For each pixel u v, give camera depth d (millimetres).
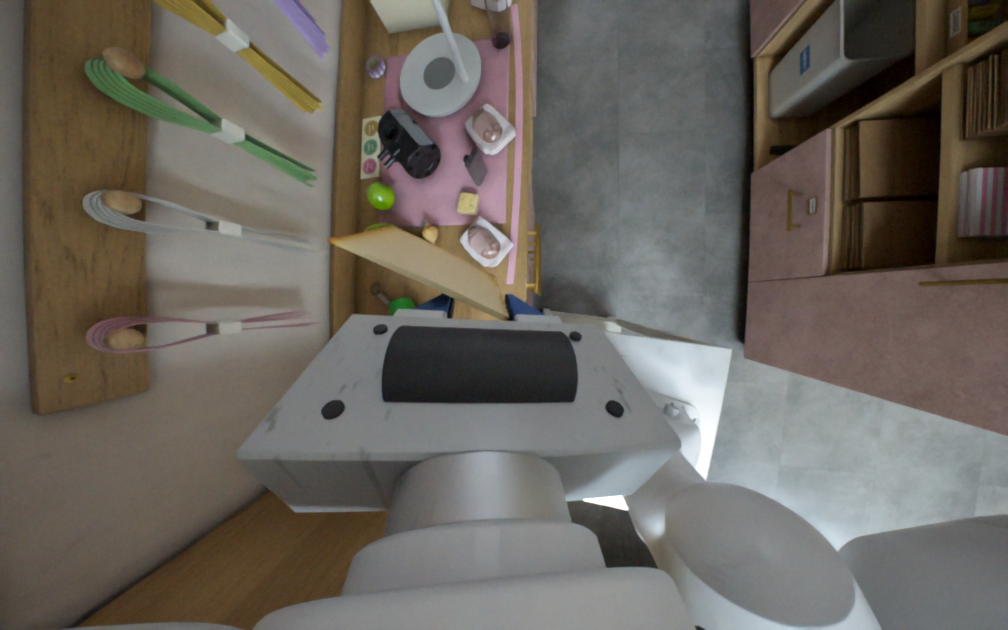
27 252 170
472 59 448
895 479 1036
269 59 290
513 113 452
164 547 249
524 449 63
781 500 1134
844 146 718
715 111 1143
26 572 174
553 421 72
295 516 311
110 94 188
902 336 563
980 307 450
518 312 147
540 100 1306
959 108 498
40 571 179
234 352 318
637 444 67
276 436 58
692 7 1142
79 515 198
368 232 157
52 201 176
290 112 376
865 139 666
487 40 457
